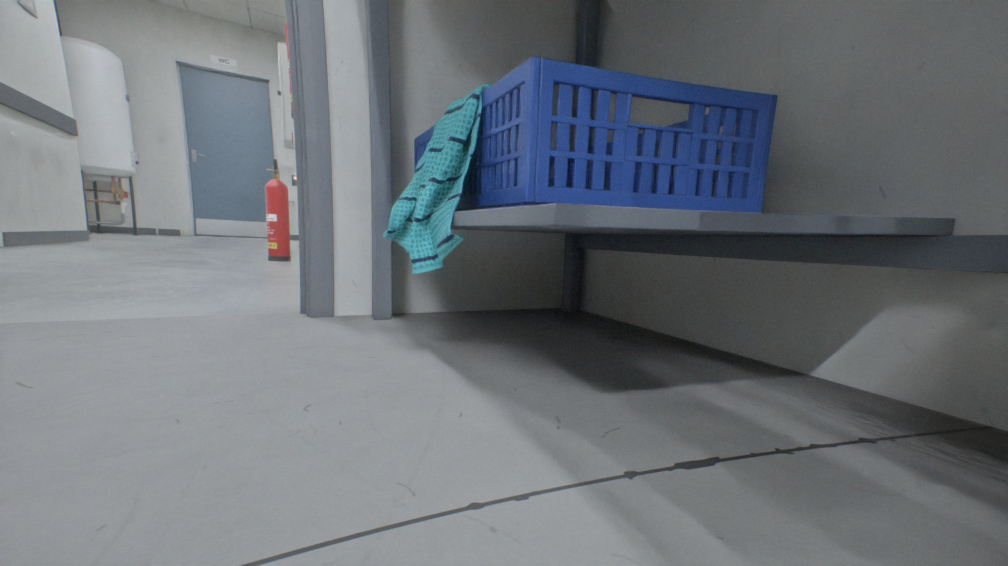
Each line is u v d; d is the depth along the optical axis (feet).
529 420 1.846
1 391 2.155
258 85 22.324
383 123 3.634
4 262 7.256
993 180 2.122
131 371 2.398
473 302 4.379
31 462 1.555
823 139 2.652
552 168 4.549
